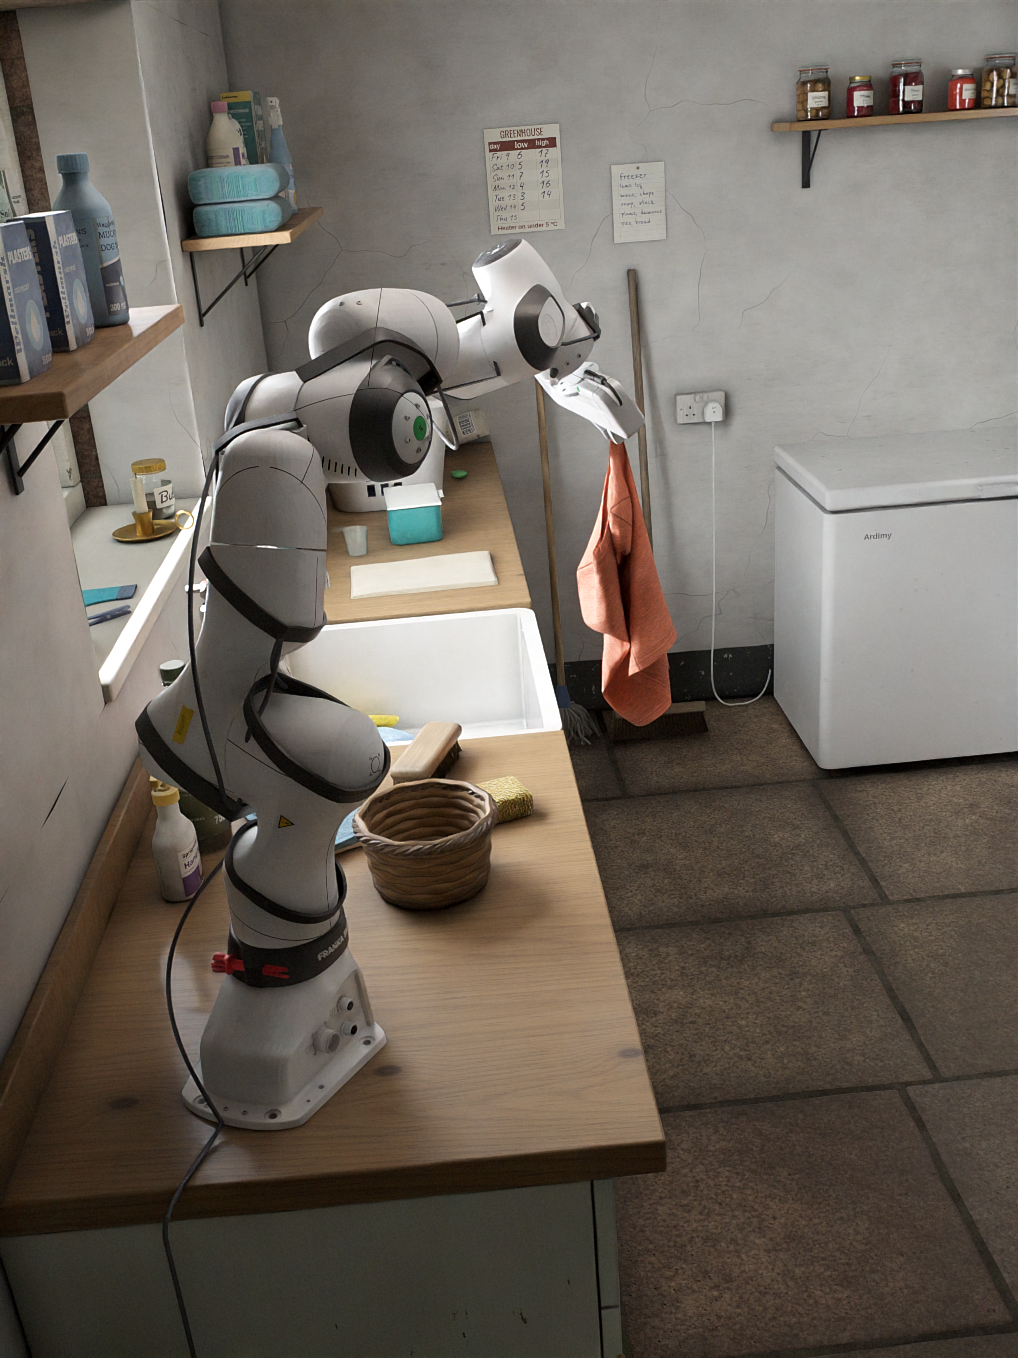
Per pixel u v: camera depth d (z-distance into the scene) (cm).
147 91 243.9
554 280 165.6
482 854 161.8
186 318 263.2
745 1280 217.8
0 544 142.9
